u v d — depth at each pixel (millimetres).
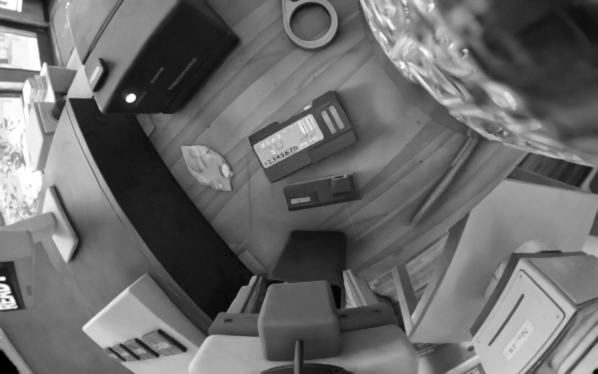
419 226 243
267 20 260
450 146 232
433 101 139
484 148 224
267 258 281
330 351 66
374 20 142
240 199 281
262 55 264
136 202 217
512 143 98
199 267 226
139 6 160
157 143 301
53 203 216
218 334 83
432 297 363
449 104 116
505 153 219
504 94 65
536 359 119
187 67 229
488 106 84
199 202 293
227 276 247
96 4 172
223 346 72
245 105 271
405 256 248
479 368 617
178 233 237
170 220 241
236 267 270
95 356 613
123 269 204
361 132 249
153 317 164
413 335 368
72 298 769
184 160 293
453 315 350
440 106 136
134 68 169
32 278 120
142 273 197
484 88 76
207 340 76
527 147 94
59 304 666
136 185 232
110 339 201
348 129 230
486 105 85
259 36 263
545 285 179
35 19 1518
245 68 269
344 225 259
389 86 241
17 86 1128
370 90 245
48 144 262
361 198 254
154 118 299
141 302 163
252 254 284
